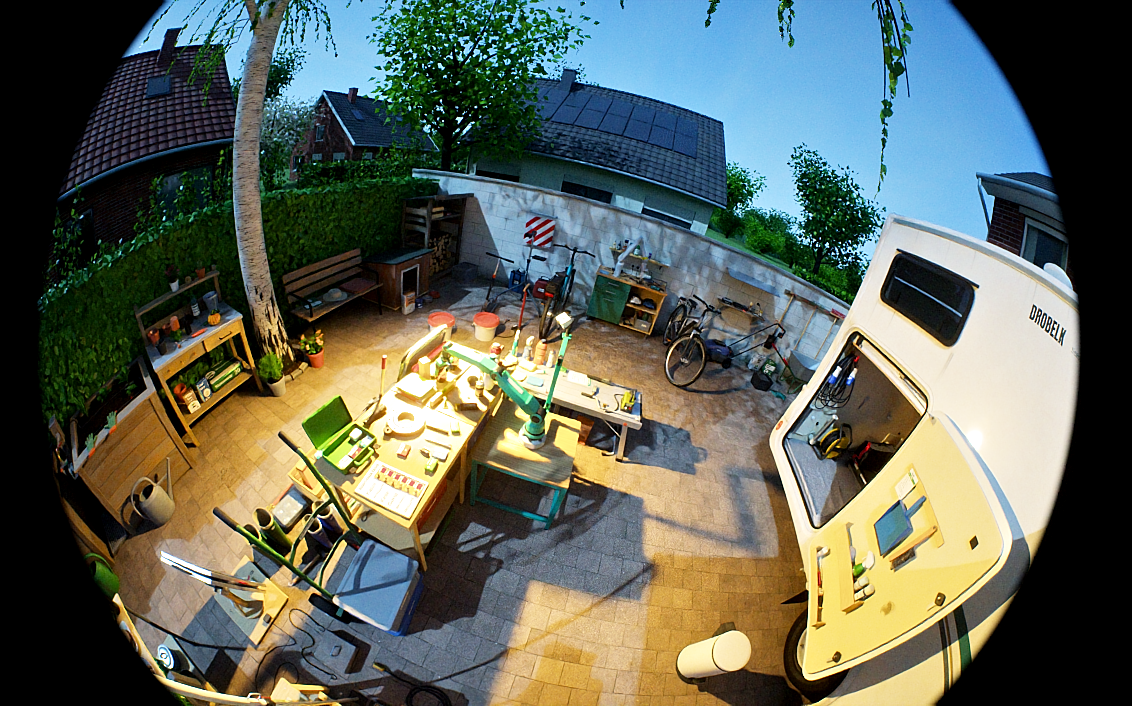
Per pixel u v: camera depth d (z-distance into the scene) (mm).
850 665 396
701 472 2682
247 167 1305
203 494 1084
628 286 4616
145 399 736
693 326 3795
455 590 1417
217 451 1419
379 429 1458
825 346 4590
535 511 2054
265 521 1108
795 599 1314
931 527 476
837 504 1681
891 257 1336
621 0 1924
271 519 1059
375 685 738
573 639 1283
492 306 4551
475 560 1627
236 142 1124
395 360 3104
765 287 4333
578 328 4741
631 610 1488
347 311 3670
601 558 1812
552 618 1389
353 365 2847
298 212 2507
